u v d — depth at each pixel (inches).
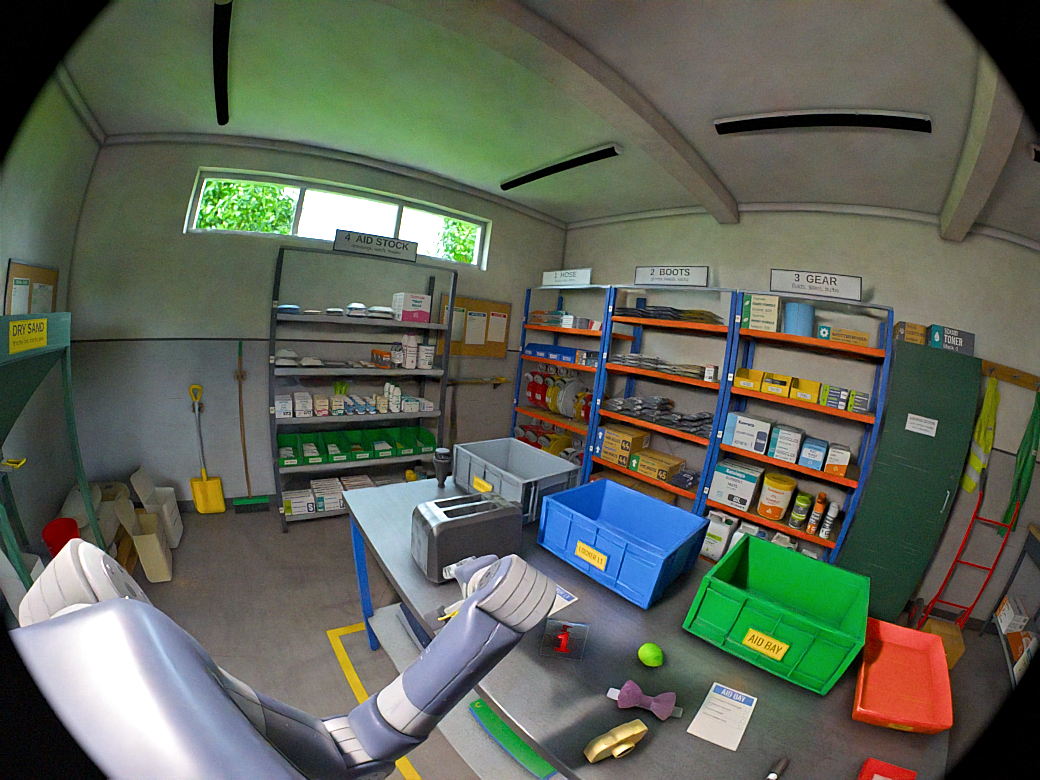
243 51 30.11
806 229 76.64
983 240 31.79
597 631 26.63
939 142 22.47
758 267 90.01
